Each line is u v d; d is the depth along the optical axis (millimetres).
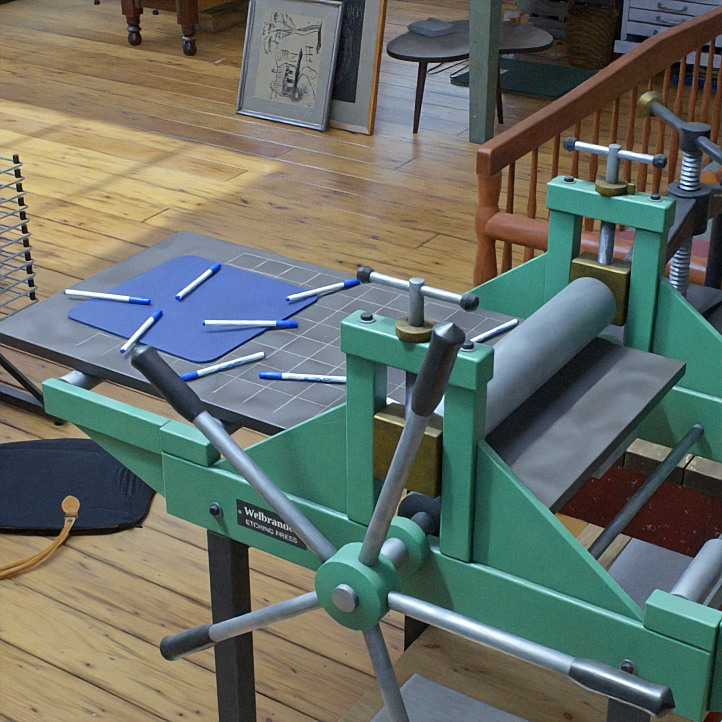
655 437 2034
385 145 5376
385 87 6064
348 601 1547
